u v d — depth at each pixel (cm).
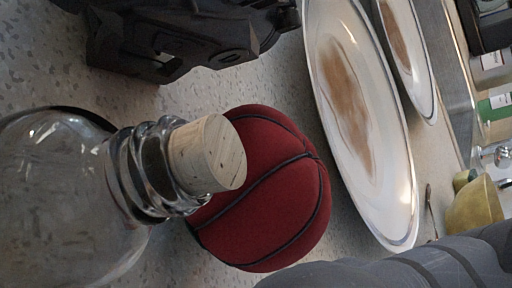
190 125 11.6
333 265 9.1
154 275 24.7
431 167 82.9
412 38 87.2
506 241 10.7
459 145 128.1
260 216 23.9
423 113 77.9
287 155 24.5
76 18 24.3
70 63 23.3
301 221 24.7
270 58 41.3
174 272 26.0
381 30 69.2
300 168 24.6
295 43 46.4
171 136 11.7
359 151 52.7
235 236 24.2
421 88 83.9
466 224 78.3
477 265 10.2
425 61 89.0
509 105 156.6
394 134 62.1
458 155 105.9
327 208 26.1
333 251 43.0
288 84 43.1
